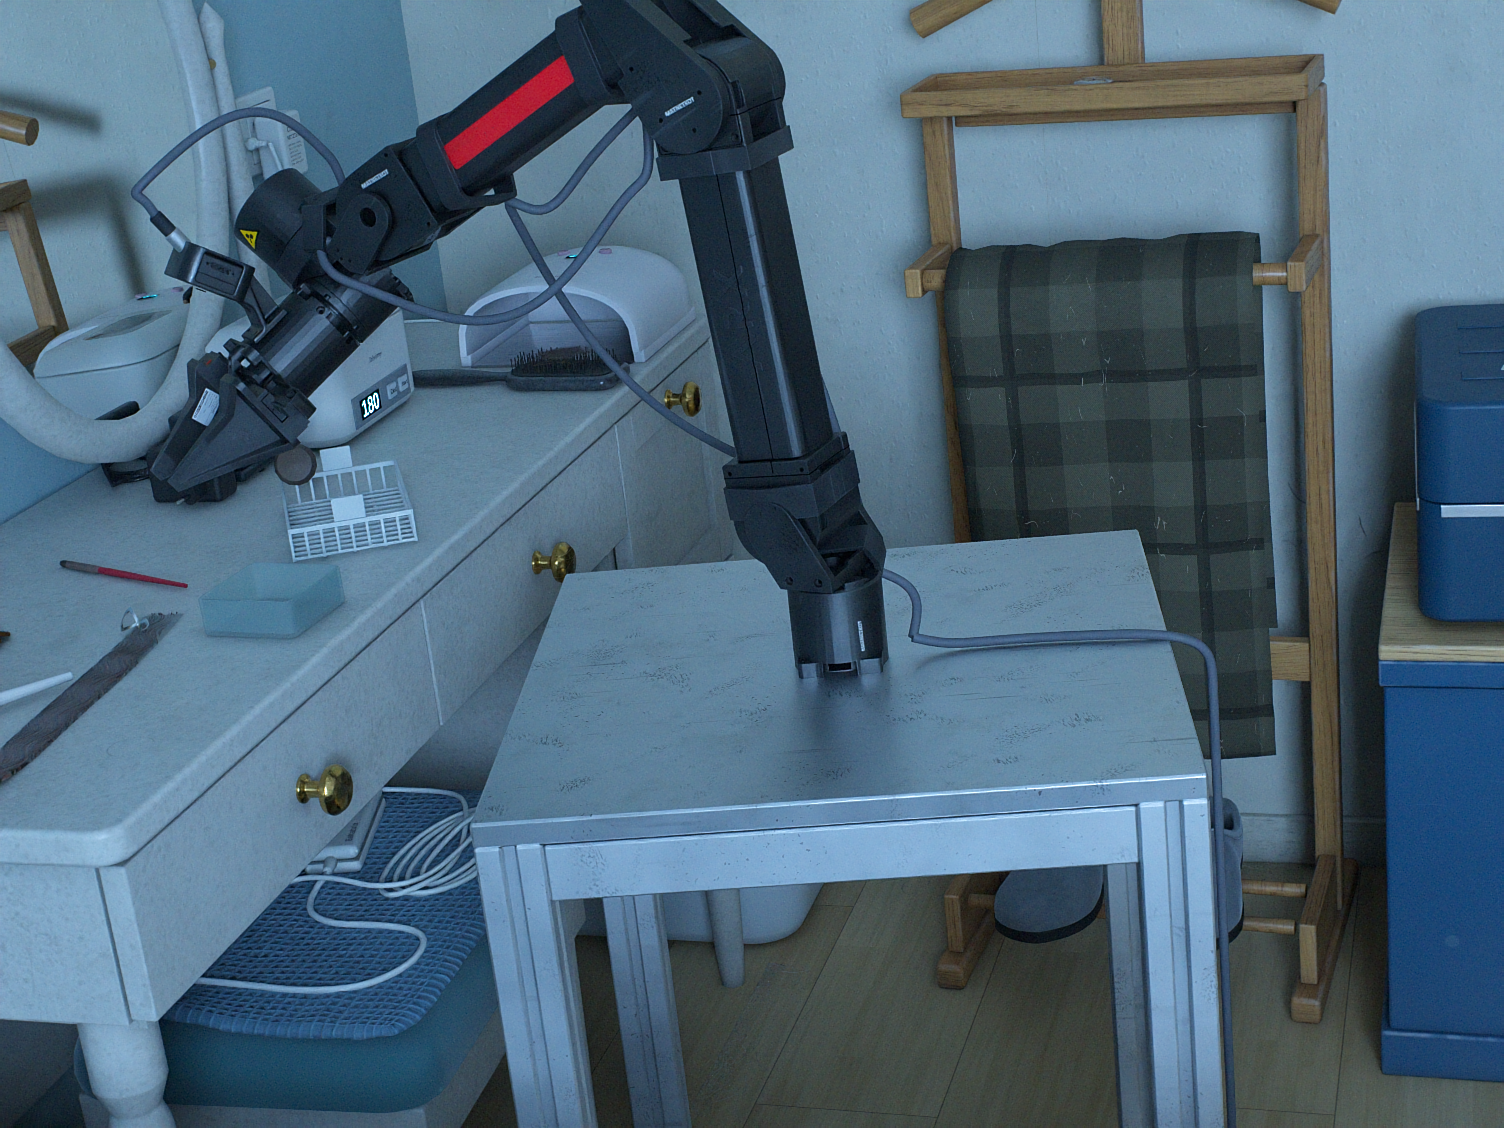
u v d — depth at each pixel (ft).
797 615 4.890
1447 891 7.369
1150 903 4.384
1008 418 7.677
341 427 6.712
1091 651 4.885
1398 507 8.239
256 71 7.821
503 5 8.740
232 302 7.673
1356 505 8.498
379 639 5.524
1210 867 4.352
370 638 5.443
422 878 6.177
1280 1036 7.910
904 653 4.980
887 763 4.473
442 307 9.205
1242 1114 7.509
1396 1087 7.563
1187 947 4.422
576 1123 4.622
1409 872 7.383
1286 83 7.240
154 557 5.981
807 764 4.507
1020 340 7.563
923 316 8.706
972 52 8.311
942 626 5.102
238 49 7.709
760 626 5.215
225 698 5.018
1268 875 8.963
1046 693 4.706
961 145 8.439
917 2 8.303
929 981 8.484
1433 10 7.831
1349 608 8.642
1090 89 7.457
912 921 8.913
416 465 6.511
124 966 4.582
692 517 7.767
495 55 8.819
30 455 6.616
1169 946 4.413
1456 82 7.891
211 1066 5.681
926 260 7.862
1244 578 7.660
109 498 6.519
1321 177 7.563
